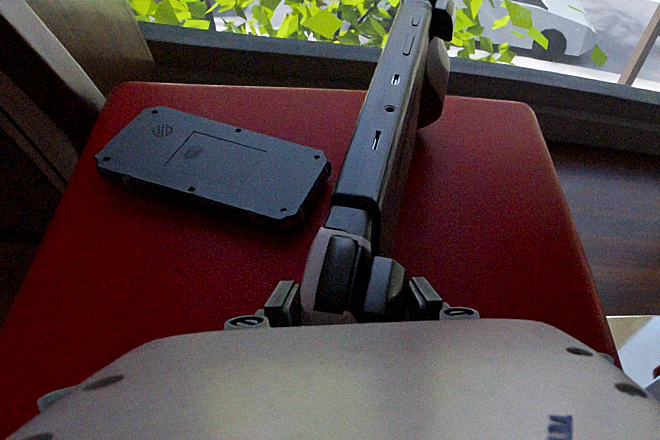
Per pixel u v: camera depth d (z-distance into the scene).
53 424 0.054
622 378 0.078
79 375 0.224
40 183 0.586
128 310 0.248
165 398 0.059
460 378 0.068
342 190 0.164
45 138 0.573
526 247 0.340
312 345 0.082
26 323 0.233
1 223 0.642
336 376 0.066
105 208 0.280
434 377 0.068
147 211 0.284
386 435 0.050
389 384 0.064
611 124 1.170
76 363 0.227
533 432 0.054
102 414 0.055
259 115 0.354
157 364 0.072
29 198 0.606
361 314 0.150
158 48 0.892
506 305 0.308
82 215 0.274
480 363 0.076
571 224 0.369
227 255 0.279
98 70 0.673
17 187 0.588
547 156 0.409
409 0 0.256
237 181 0.289
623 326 0.915
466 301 0.301
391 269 0.160
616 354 0.316
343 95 0.390
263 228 0.289
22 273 0.706
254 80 0.964
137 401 0.058
